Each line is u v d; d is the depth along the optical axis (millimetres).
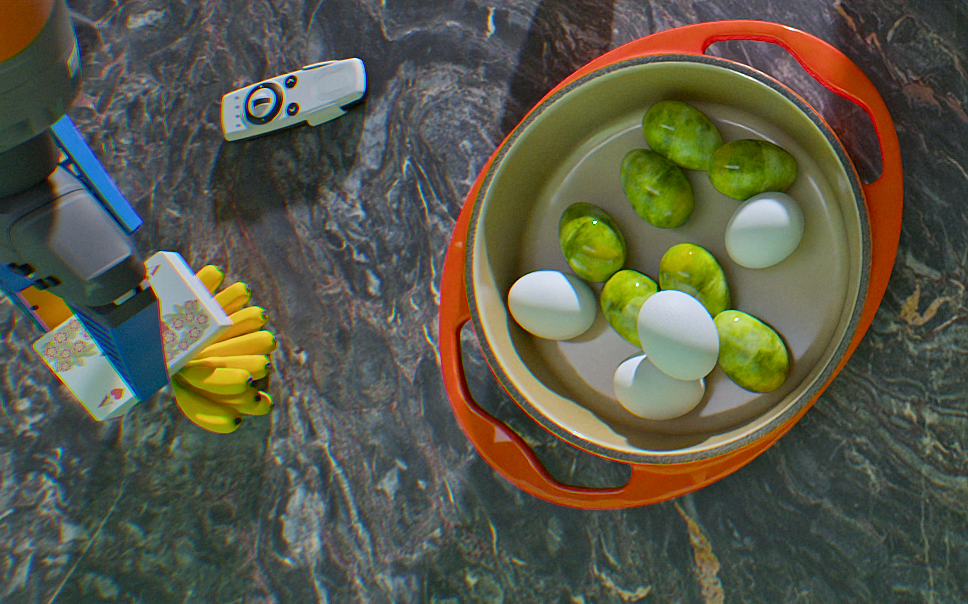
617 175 600
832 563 534
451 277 524
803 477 550
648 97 599
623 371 525
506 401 555
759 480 548
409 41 630
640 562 528
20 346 546
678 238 589
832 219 597
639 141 608
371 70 621
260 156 597
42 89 349
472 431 503
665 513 539
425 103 615
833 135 556
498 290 541
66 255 376
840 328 542
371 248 581
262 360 513
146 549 511
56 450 527
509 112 616
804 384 530
